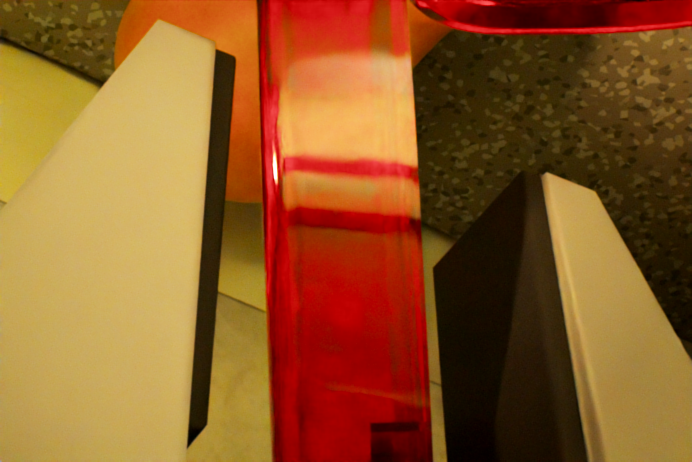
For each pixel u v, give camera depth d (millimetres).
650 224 415
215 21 322
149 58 94
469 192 416
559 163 403
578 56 377
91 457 68
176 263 81
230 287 379
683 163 397
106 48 397
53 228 78
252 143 324
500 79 386
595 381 90
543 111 391
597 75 380
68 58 402
